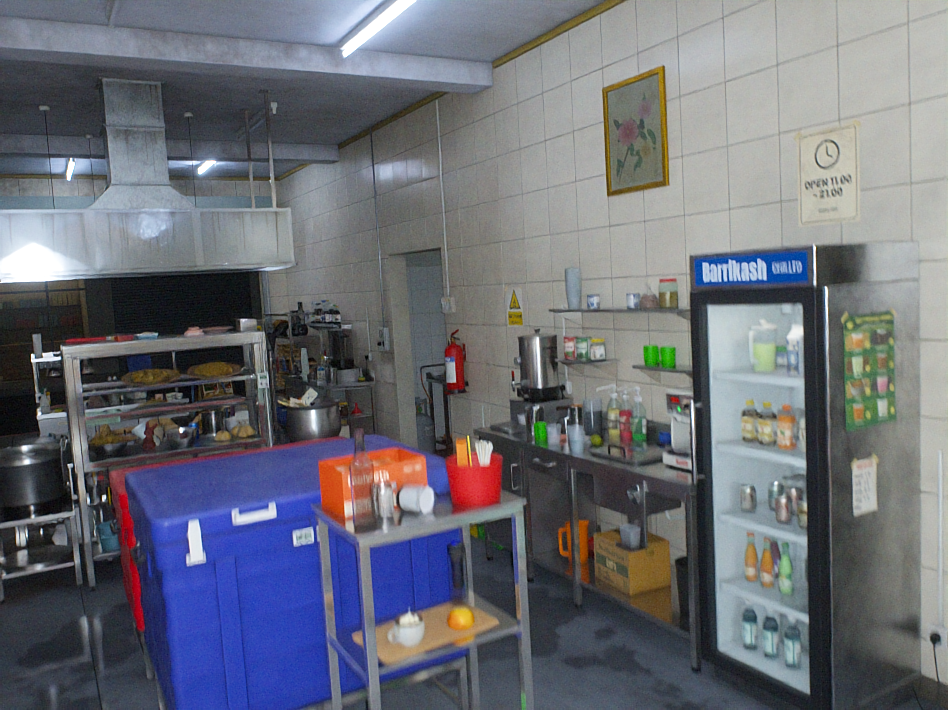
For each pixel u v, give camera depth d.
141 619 3.683
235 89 5.872
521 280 5.504
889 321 2.949
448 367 6.237
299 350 10.015
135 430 5.323
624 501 3.944
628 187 4.415
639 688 3.401
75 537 4.989
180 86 5.696
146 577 3.036
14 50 4.191
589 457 4.052
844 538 2.882
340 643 2.623
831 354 2.794
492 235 5.787
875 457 2.945
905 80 3.013
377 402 8.069
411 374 7.661
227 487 2.913
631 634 3.919
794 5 3.405
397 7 4.231
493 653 3.804
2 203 8.566
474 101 5.832
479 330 6.088
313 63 4.942
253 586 2.697
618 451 4.058
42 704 3.547
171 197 5.623
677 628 3.583
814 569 2.841
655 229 4.291
